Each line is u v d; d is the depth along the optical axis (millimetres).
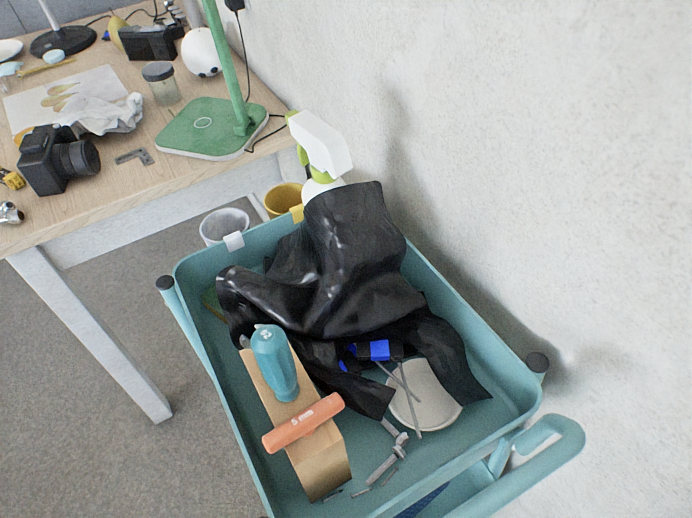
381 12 552
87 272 1778
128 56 1205
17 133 993
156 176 895
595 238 408
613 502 552
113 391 1446
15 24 1432
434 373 559
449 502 781
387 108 634
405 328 603
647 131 327
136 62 1213
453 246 632
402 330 600
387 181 730
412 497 477
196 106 1014
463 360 582
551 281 484
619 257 394
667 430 428
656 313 385
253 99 1046
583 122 370
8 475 1307
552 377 555
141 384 1227
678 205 329
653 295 380
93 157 883
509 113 436
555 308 496
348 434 558
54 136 882
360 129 737
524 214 477
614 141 353
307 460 436
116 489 1257
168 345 1536
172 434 1341
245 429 562
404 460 534
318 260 630
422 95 549
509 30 396
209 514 1197
